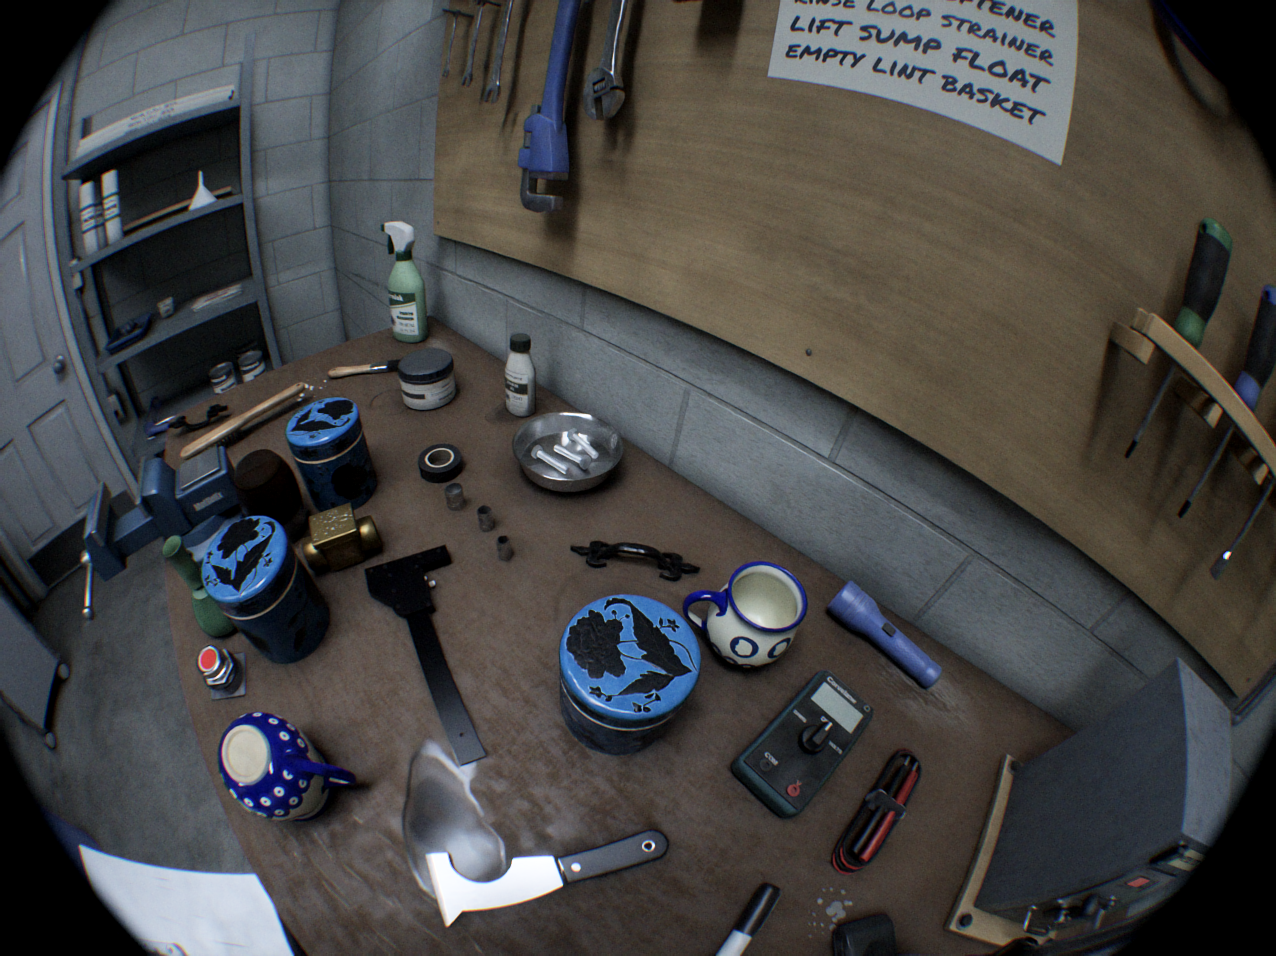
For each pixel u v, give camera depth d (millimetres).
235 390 636
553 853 240
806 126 306
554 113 420
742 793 296
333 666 322
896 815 252
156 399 1028
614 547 479
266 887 131
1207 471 120
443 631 385
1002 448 306
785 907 207
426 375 628
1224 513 124
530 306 706
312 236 1371
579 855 231
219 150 821
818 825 268
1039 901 103
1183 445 161
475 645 380
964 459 337
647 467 631
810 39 253
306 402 639
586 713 265
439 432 628
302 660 315
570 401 736
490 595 429
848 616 431
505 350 811
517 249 639
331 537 378
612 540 515
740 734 343
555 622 418
